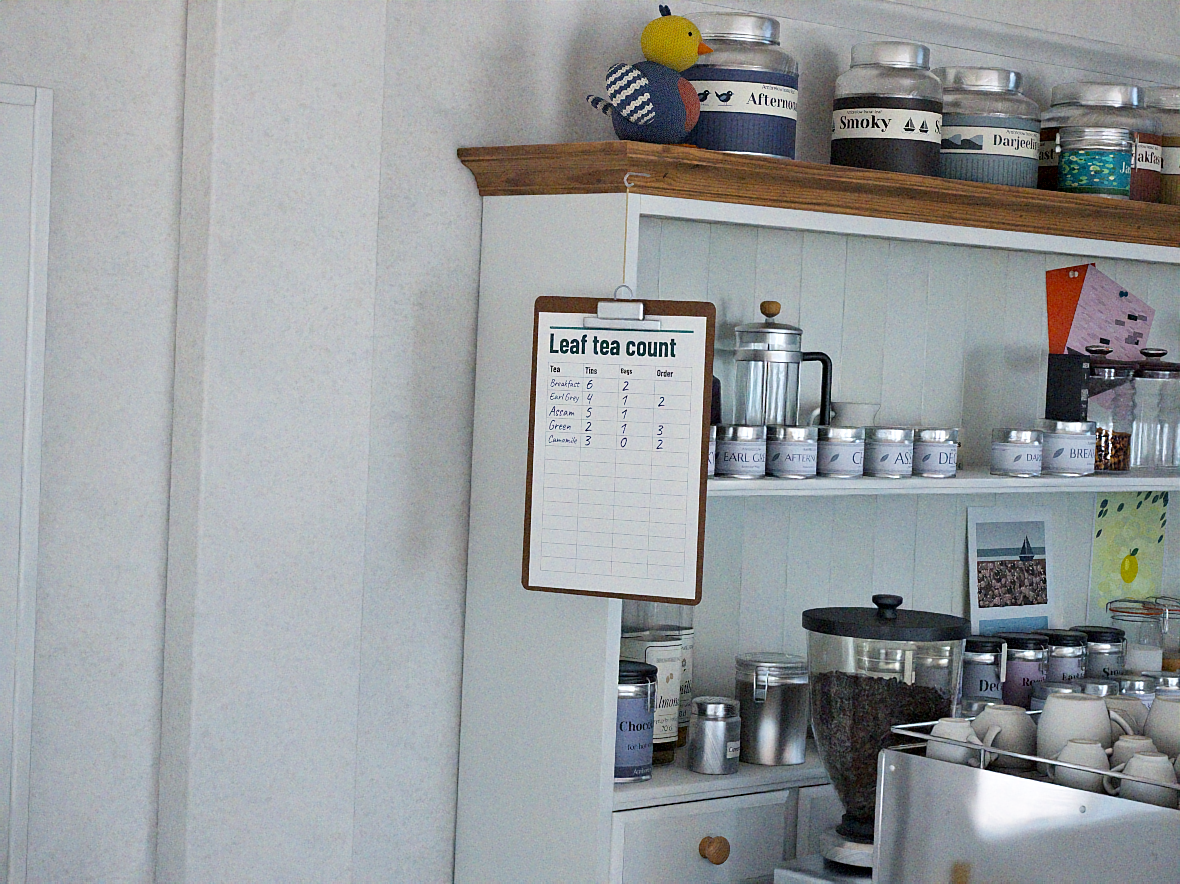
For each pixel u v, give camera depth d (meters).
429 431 3.087
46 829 2.757
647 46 2.933
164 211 2.808
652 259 3.298
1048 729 2.728
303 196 2.851
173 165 2.812
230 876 2.843
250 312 2.812
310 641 2.898
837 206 3.145
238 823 2.846
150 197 2.795
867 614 3.014
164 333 2.818
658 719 3.129
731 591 3.440
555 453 2.904
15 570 2.688
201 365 2.783
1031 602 3.867
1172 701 2.745
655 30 2.924
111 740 2.806
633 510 2.861
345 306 2.901
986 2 3.761
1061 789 2.573
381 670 3.060
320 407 2.886
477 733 3.119
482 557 3.113
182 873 2.808
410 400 3.063
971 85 3.504
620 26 3.260
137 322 2.794
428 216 3.064
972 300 3.753
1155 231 3.600
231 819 2.839
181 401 2.815
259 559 2.842
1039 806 2.595
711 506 3.403
